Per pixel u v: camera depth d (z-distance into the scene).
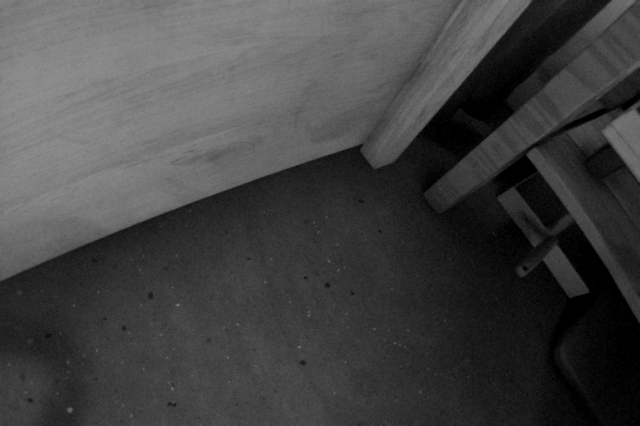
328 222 0.519
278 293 0.458
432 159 0.627
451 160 0.640
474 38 0.327
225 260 0.456
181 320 0.410
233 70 0.271
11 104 0.175
